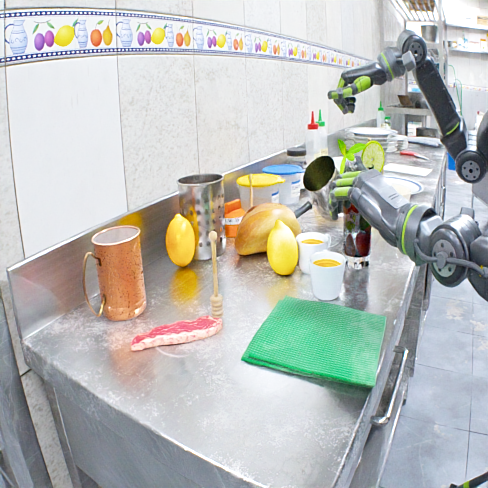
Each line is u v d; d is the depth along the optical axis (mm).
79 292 678
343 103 893
